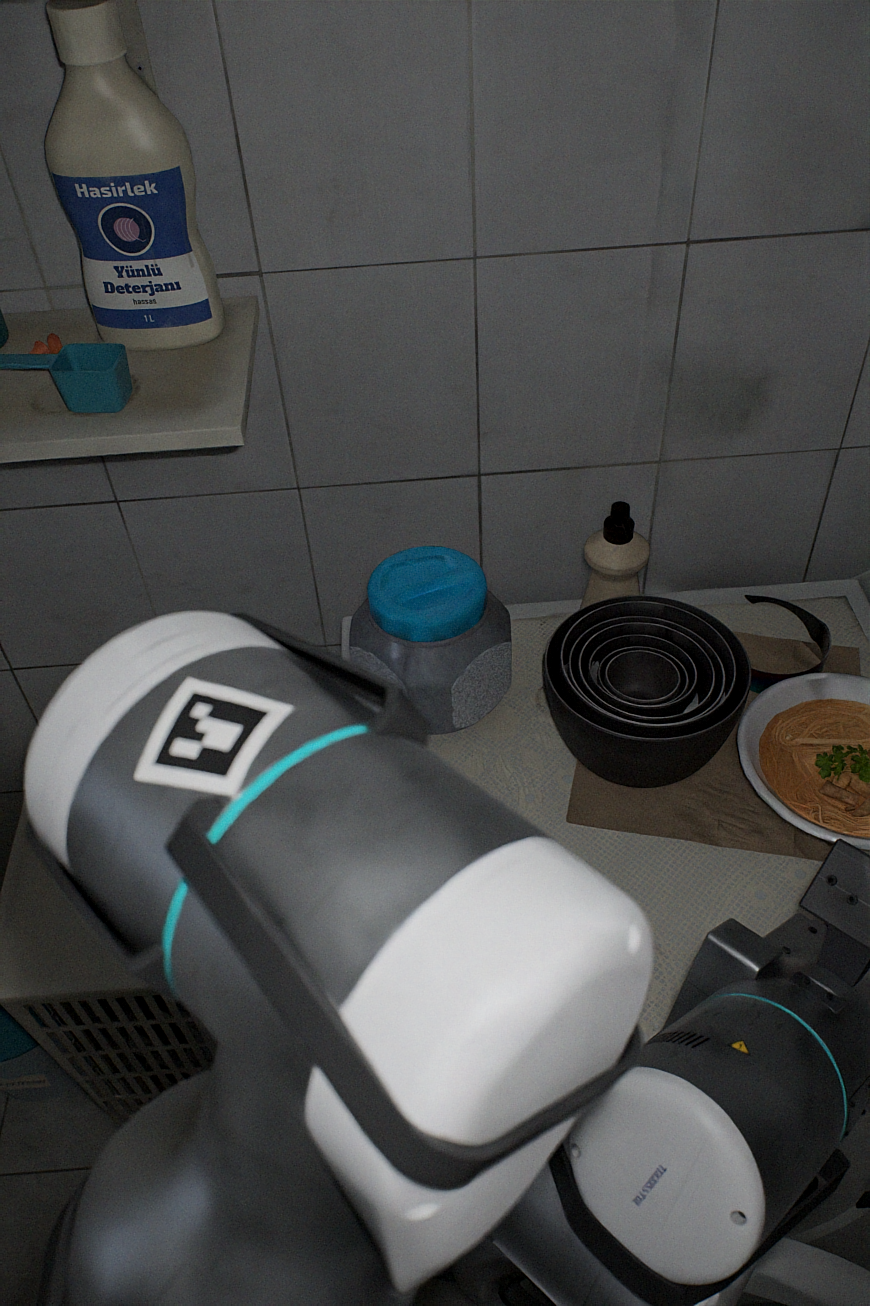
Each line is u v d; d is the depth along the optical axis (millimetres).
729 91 900
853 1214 1184
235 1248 273
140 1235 285
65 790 306
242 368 914
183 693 301
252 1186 268
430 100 891
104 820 294
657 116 911
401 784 276
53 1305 300
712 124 918
